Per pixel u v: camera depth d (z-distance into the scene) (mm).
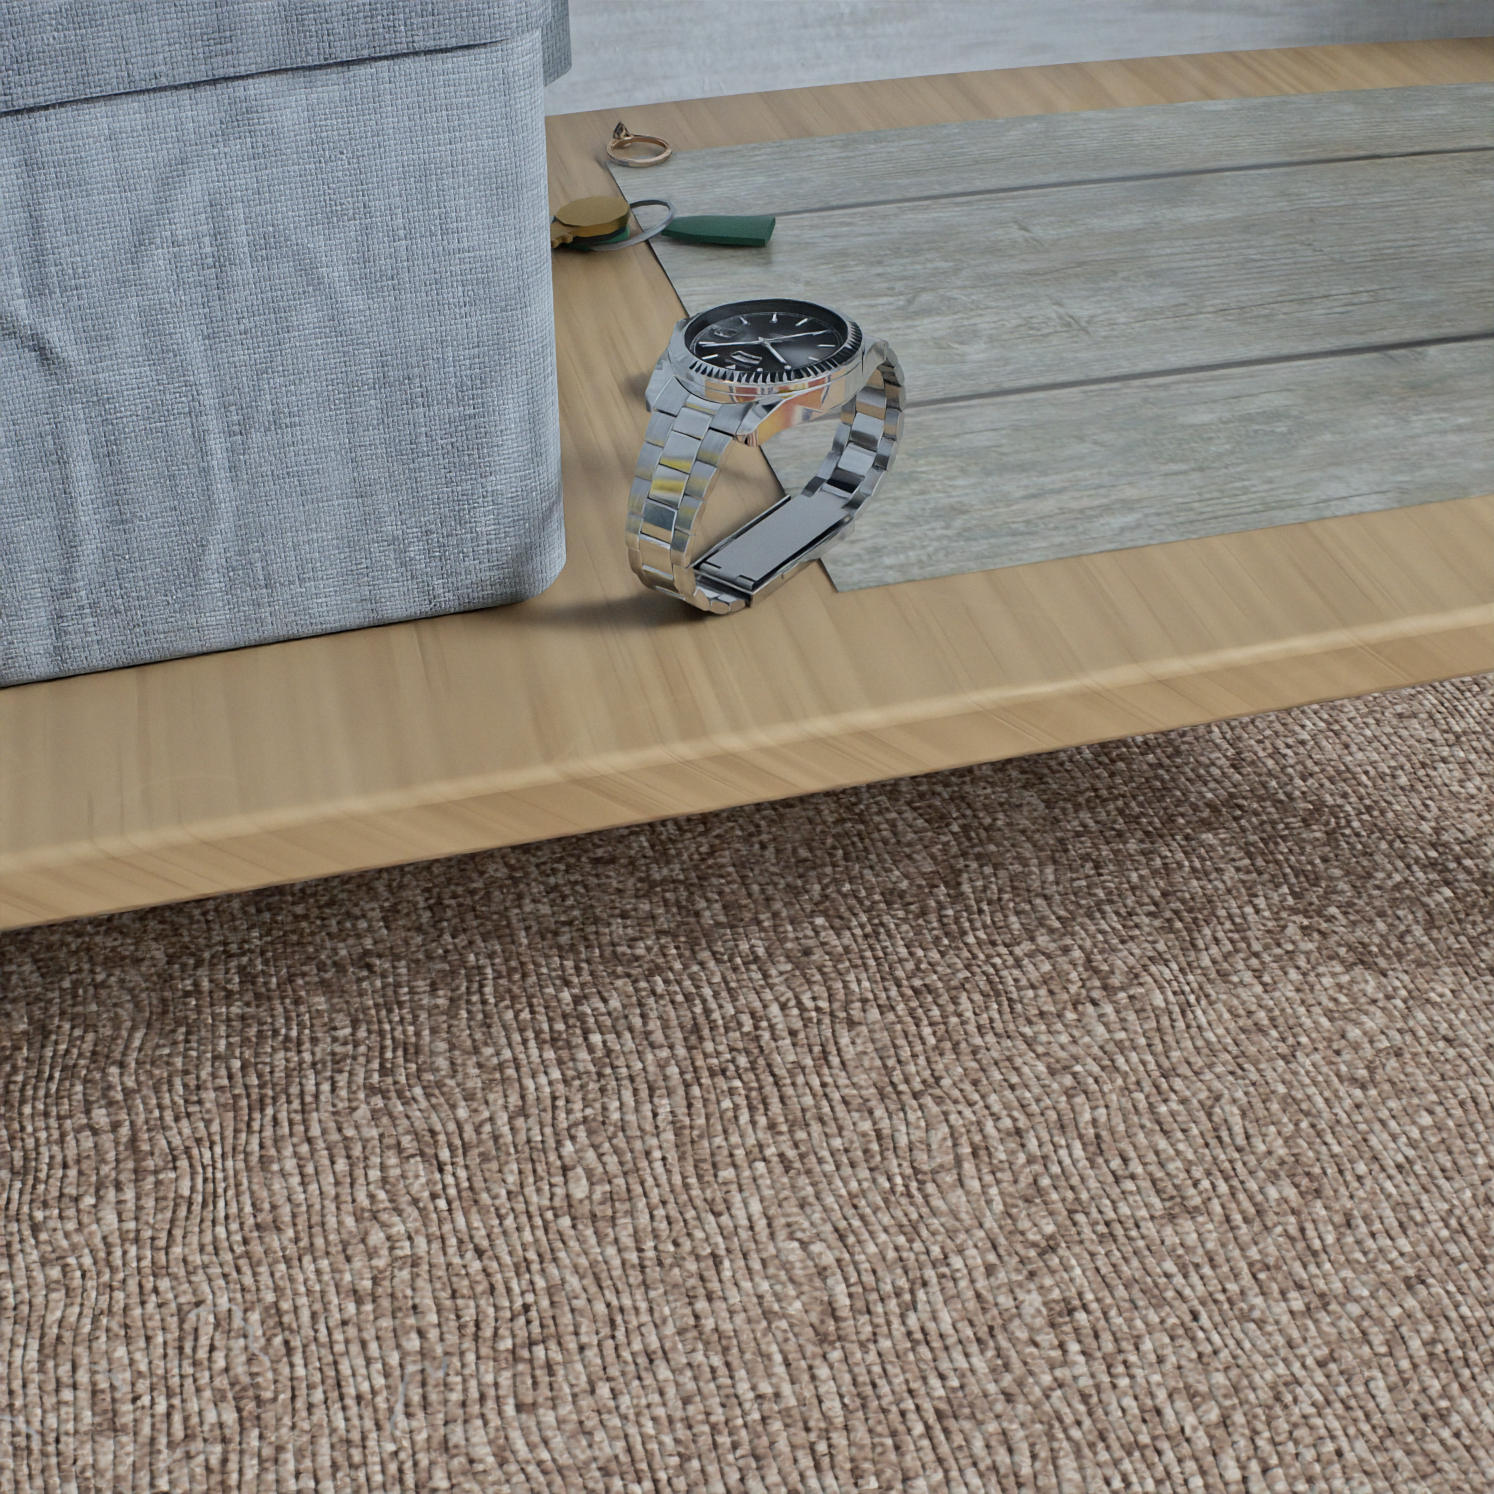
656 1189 614
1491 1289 572
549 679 438
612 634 451
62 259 386
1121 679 436
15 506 413
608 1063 655
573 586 466
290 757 419
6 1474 533
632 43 725
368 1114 639
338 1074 653
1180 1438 538
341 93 381
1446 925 694
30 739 426
